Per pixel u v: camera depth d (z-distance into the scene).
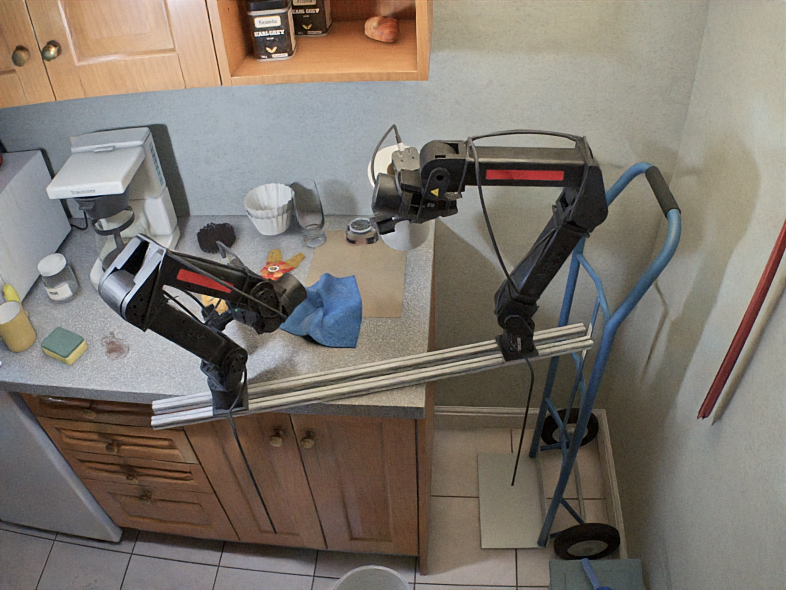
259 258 1.527
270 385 1.208
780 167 0.930
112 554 1.892
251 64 1.103
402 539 1.661
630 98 1.350
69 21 1.002
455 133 1.460
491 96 1.386
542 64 1.320
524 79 1.349
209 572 1.852
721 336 1.181
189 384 1.240
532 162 0.933
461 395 2.127
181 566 1.866
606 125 1.405
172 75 1.067
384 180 0.977
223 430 1.373
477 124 1.438
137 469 1.543
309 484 1.507
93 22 0.998
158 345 1.324
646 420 1.651
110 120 1.494
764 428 0.974
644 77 1.311
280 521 1.653
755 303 0.951
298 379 1.215
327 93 1.414
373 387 1.197
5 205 1.350
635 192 1.522
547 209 1.584
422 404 1.181
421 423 1.280
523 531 1.910
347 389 1.189
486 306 1.835
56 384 1.250
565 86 1.350
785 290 0.922
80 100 1.456
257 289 1.068
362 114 1.445
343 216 1.639
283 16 1.054
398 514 1.561
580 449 2.130
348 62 1.079
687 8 1.186
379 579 1.634
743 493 1.031
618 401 1.952
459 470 2.099
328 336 1.320
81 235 1.650
